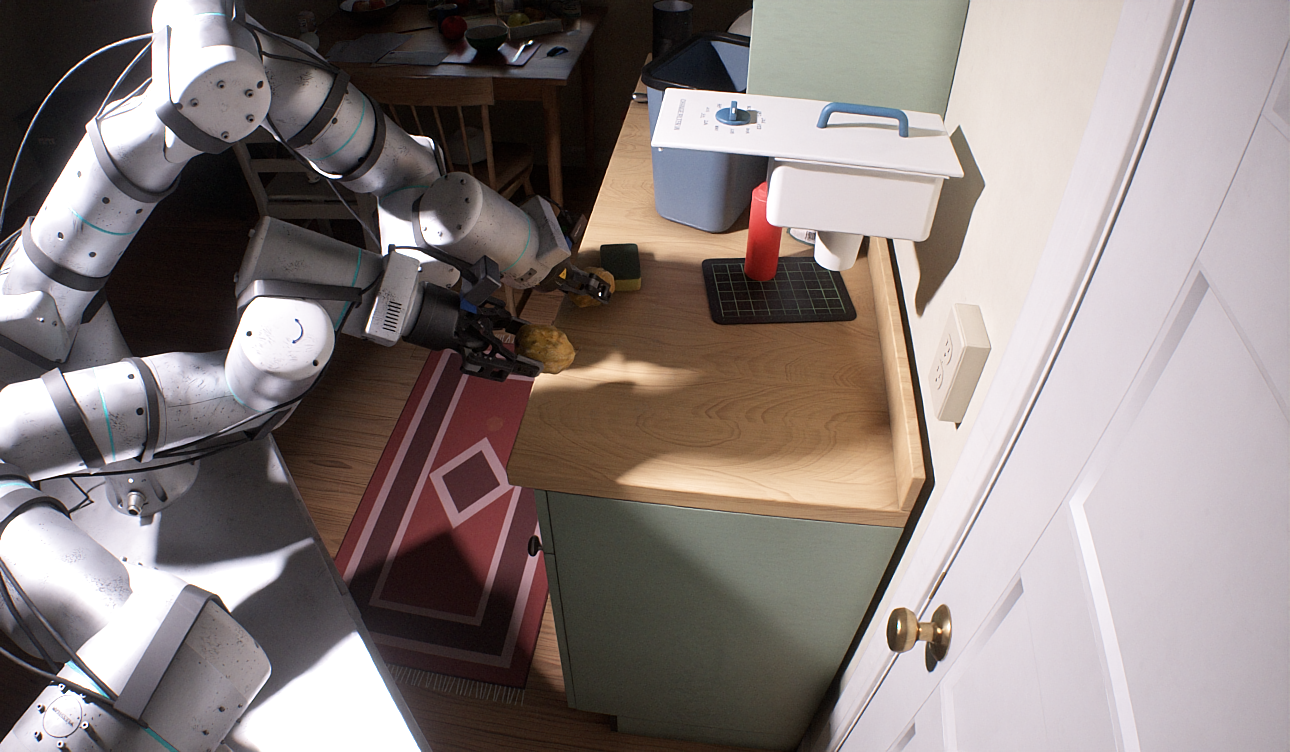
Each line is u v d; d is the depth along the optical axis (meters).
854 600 1.123
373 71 2.476
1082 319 0.570
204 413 0.780
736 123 0.889
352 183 0.935
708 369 1.166
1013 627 0.649
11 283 0.716
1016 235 0.728
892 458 1.033
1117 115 0.498
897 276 1.266
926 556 0.884
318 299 0.807
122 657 0.433
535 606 1.853
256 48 0.703
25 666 0.429
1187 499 0.410
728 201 1.375
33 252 0.696
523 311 2.702
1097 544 0.519
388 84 2.076
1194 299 0.420
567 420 1.090
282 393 0.779
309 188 2.487
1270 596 0.316
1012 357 0.679
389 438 2.259
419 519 2.044
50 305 0.728
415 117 2.162
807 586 1.112
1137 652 0.435
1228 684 0.335
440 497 2.100
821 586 1.107
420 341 0.890
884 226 0.893
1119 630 0.464
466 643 1.774
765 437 1.065
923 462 0.938
